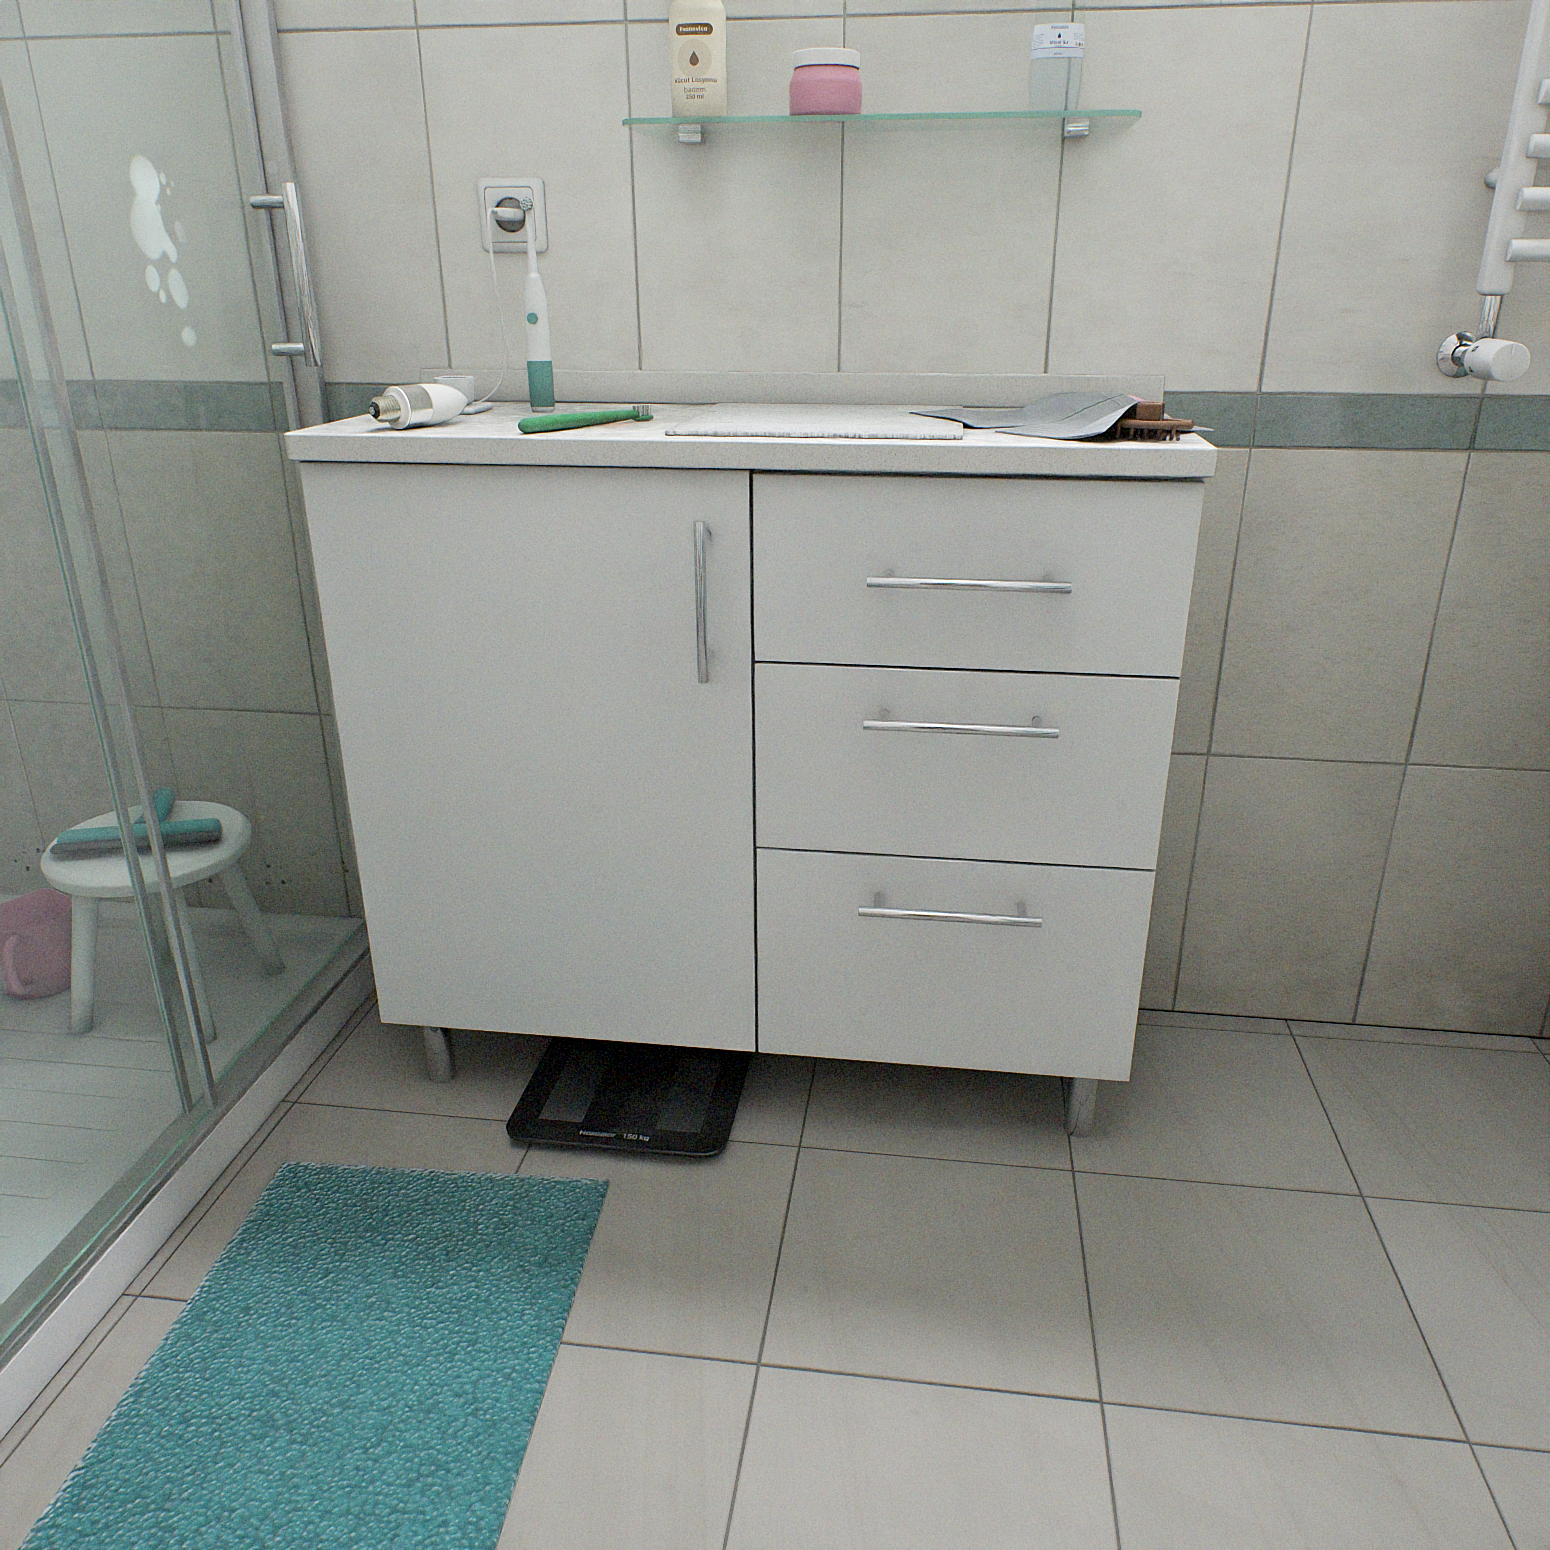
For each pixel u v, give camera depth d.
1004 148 1.412
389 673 1.374
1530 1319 1.270
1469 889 1.671
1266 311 1.439
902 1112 1.585
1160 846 1.707
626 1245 1.368
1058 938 1.386
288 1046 1.611
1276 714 1.616
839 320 1.508
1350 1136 1.540
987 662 1.277
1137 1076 1.656
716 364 1.545
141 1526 1.053
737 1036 1.494
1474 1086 1.635
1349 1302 1.291
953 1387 1.195
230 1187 1.456
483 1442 1.128
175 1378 1.194
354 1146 1.524
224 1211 1.418
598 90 1.446
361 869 1.476
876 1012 1.454
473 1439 1.131
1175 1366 1.215
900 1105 1.598
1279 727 1.622
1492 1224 1.397
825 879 1.397
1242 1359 1.223
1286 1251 1.359
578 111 1.458
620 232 1.502
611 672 1.337
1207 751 1.649
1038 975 1.407
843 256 1.478
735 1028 1.490
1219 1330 1.257
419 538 1.309
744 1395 1.184
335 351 1.603
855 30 1.388
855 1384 1.196
